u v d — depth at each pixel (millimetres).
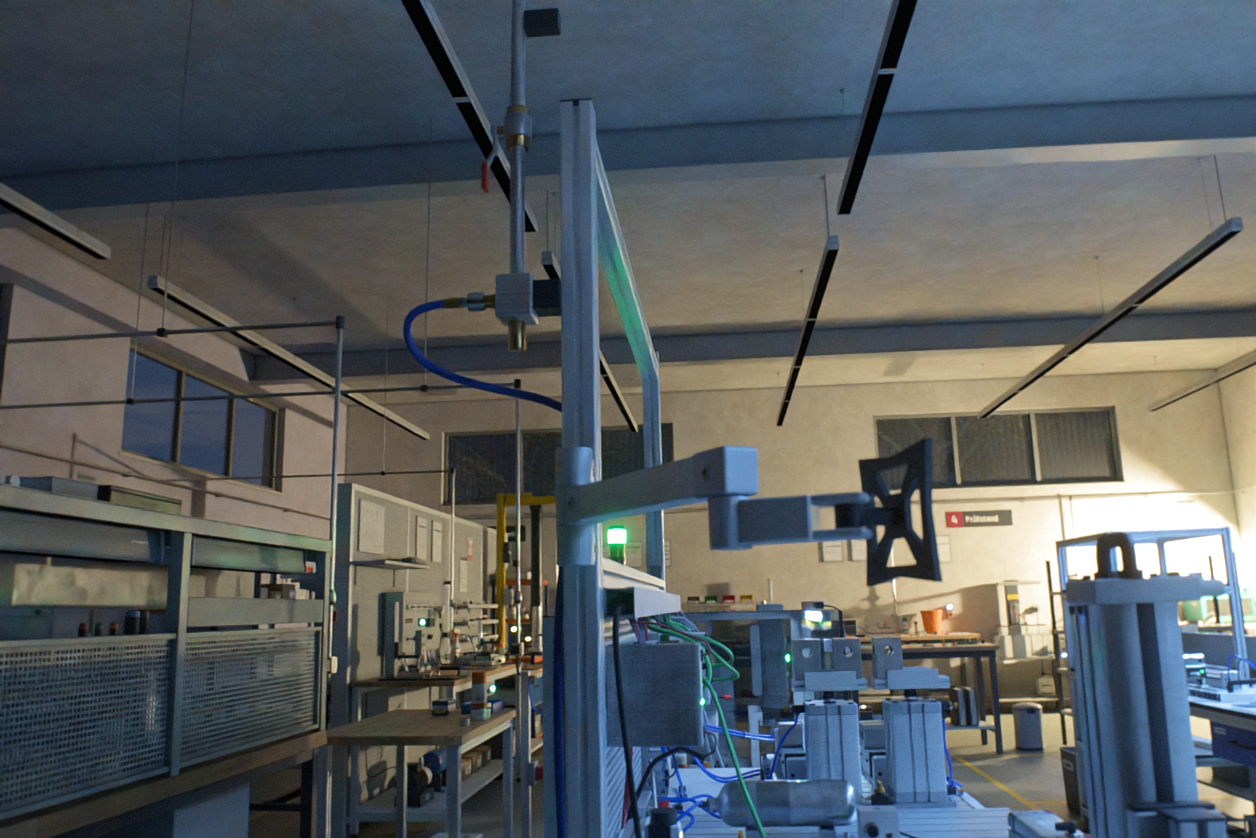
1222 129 5232
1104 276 8285
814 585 11759
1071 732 9141
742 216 6850
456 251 7387
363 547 6073
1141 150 5257
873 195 6536
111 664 2257
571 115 1323
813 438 12115
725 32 4621
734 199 6558
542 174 5442
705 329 9648
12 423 6566
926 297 8777
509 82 5021
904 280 8297
